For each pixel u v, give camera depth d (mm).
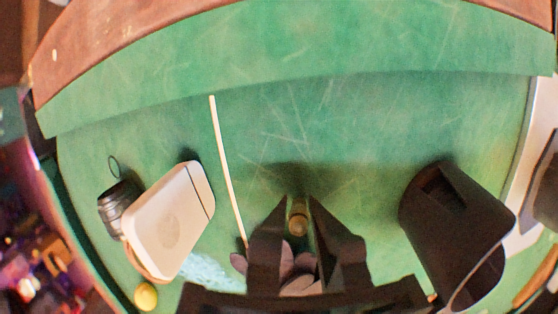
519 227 194
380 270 217
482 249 80
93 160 181
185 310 60
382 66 115
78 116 123
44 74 104
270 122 165
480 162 176
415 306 75
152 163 178
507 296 330
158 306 283
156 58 112
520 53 105
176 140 170
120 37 104
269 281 85
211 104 161
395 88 156
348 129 166
